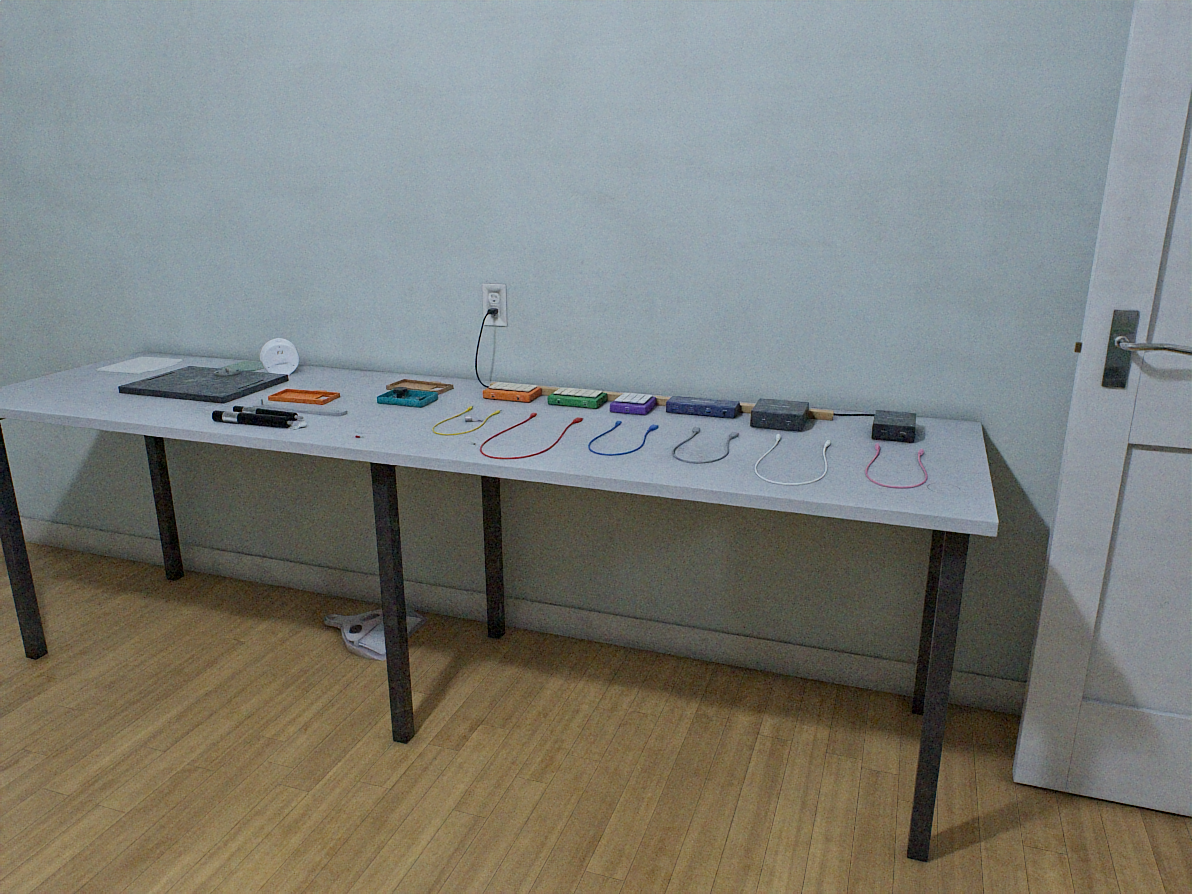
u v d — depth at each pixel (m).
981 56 1.946
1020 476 2.165
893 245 2.111
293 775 2.106
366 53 2.401
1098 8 1.855
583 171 2.300
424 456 1.912
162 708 2.361
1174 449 1.778
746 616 2.506
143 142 2.711
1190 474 1.781
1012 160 1.983
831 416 2.156
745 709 2.352
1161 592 1.861
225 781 2.086
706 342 2.322
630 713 2.336
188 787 2.067
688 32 2.125
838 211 2.129
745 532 2.436
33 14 2.709
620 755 2.173
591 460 1.884
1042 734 2.013
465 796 2.036
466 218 2.441
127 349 2.961
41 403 2.323
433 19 2.315
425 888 1.782
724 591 2.506
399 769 2.126
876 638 2.400
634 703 2.378
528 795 2.039
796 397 2.287
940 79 1.984
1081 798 2.025
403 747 2.204
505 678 2.493
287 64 2.484
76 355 3.041
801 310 2.222
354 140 2.484
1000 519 2.209
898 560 2.321
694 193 2.226
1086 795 2.020
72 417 2.213
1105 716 1.956
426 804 2.011
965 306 2.098
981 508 1.626
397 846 1.890
